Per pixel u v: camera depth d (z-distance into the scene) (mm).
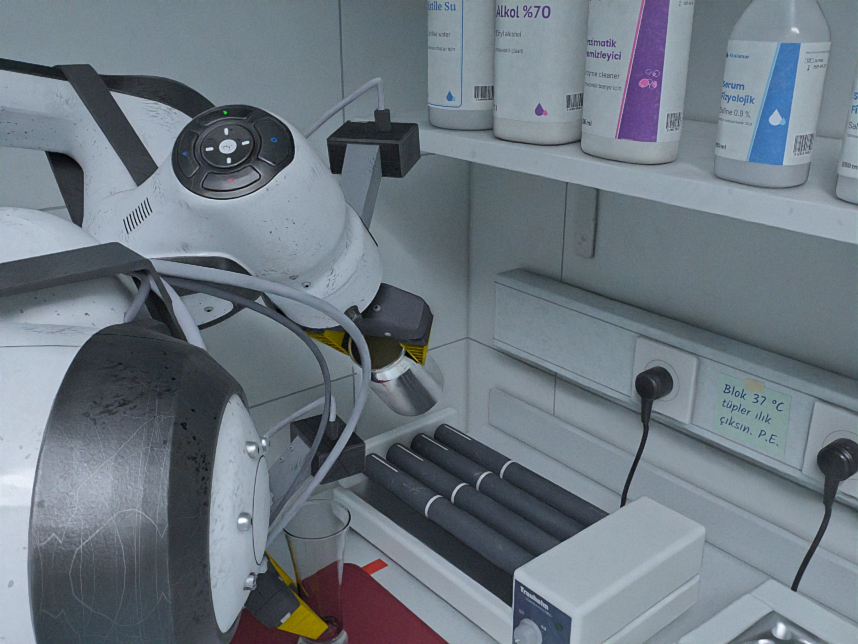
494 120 808
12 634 199
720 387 932
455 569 911
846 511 903
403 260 1212
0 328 239
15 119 540
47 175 873
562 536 914
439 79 852
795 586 869
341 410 1216
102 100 553
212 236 508
